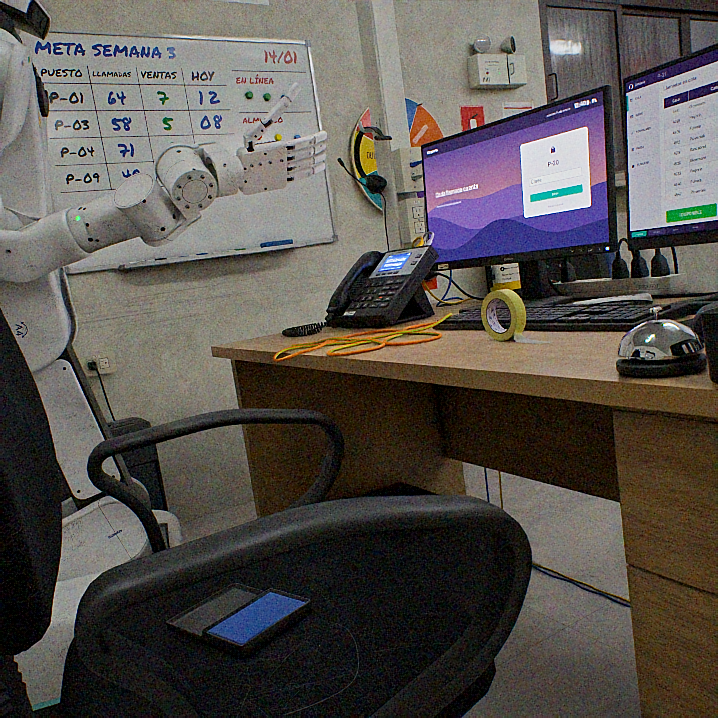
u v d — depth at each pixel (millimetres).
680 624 735
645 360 692
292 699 684
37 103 1277
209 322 2688
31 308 1253
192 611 877
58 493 903
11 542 560
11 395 809
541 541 2071
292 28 2812
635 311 1037
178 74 2569
